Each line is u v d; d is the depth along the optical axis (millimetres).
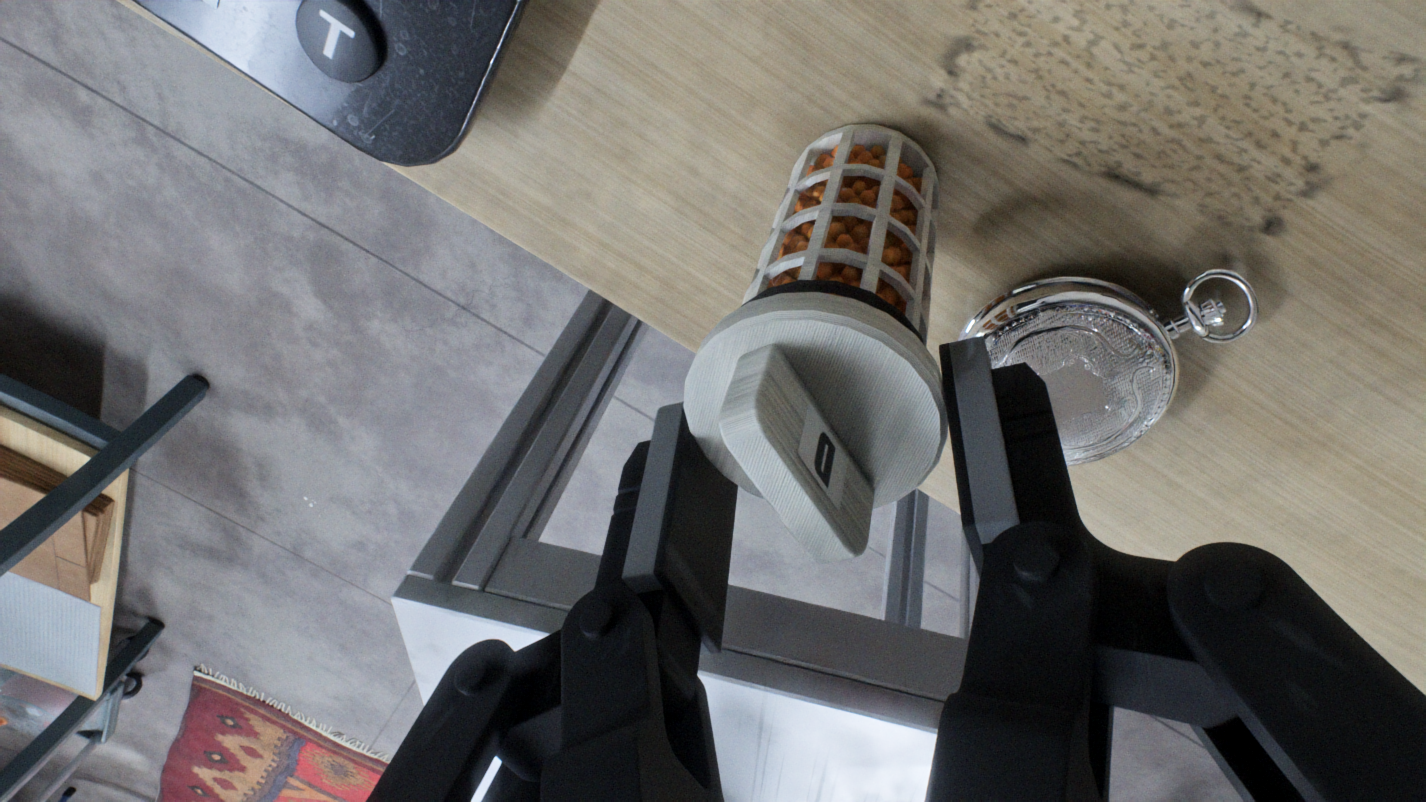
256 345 1560
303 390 1605
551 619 416
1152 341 184
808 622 422
